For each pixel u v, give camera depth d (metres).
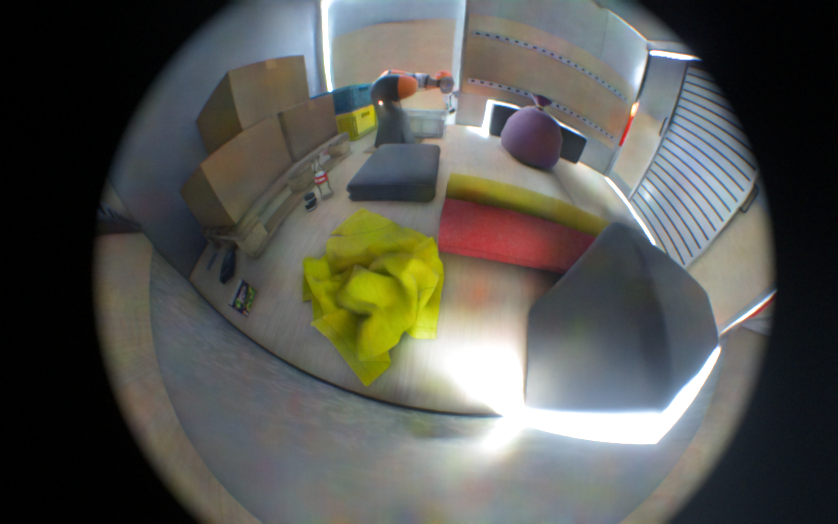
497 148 0.963
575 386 0.161
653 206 0.605
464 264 0.457
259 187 0.395
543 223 0.373
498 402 0.290
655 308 0.080
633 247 0.119
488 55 0.632
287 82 0.242
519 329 0.373
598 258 0.172
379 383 0.305
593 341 0.157
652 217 0.638
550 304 0.283
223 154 0.186
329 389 0.263
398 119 0.707
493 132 1.108
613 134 0.775
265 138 0.322
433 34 0.526
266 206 0.595
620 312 0.123
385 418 0.191
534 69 0.627
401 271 0.352
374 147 0.856
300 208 0.576
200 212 0.266
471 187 0.444
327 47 0.497
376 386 0.301
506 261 0.416
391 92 0.564
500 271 0.451
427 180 0.528
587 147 1.053
